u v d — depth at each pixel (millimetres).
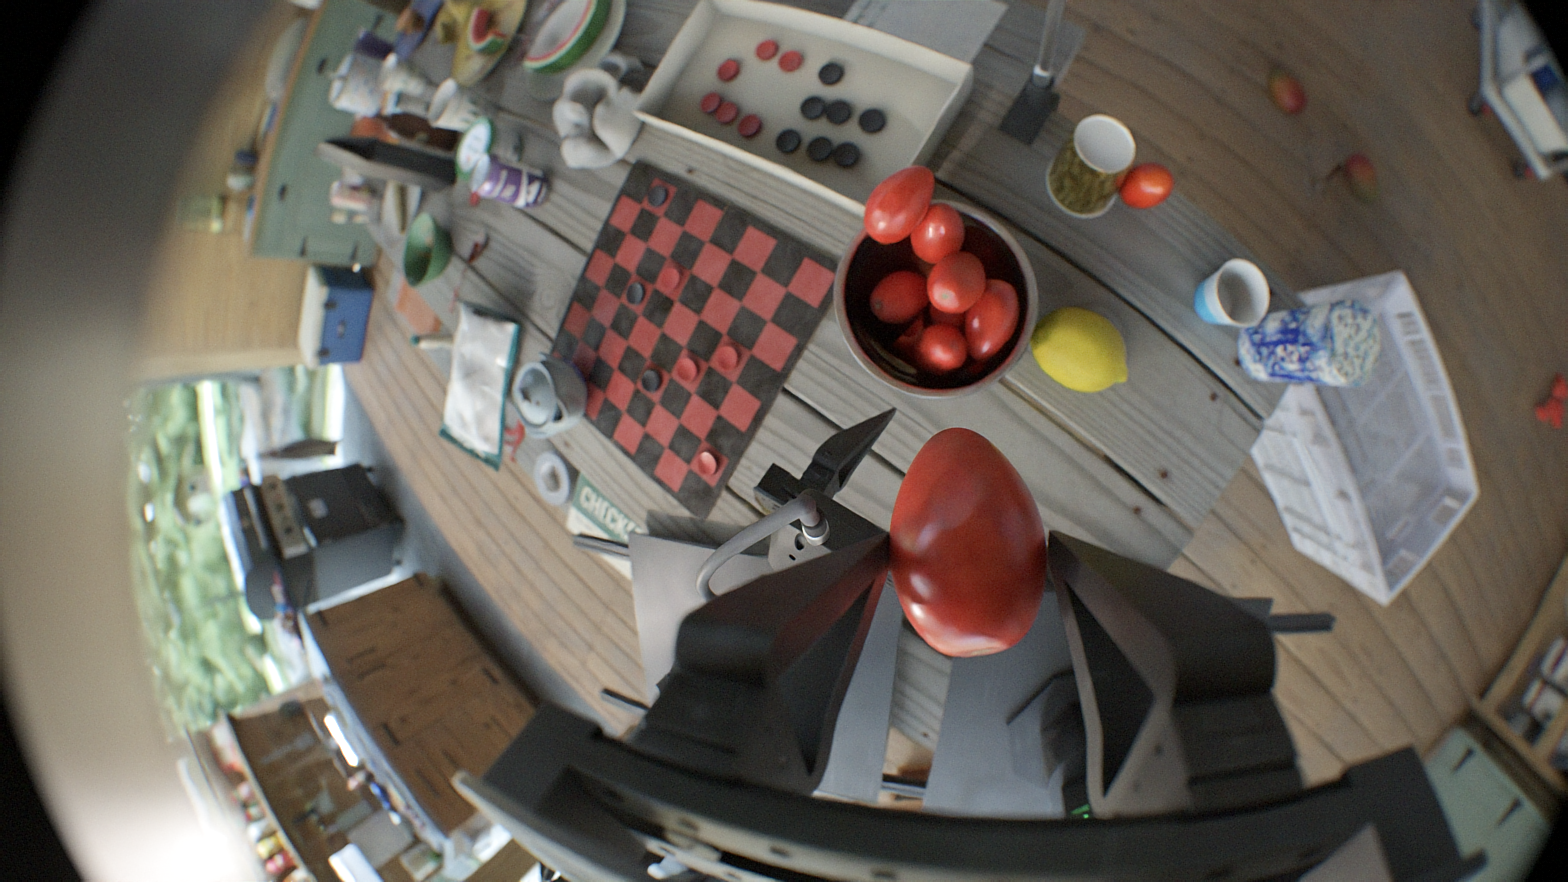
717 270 535
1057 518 449
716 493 578
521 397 545
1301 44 610
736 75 486
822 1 713
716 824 51
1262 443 856
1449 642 593
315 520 1807
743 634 75
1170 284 375
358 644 1526
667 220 548
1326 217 719
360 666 1457
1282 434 718
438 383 1962
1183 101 825
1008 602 105
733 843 53
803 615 84
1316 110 653
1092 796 72
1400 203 583
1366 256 680
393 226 808
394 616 1781
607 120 510
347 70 663
